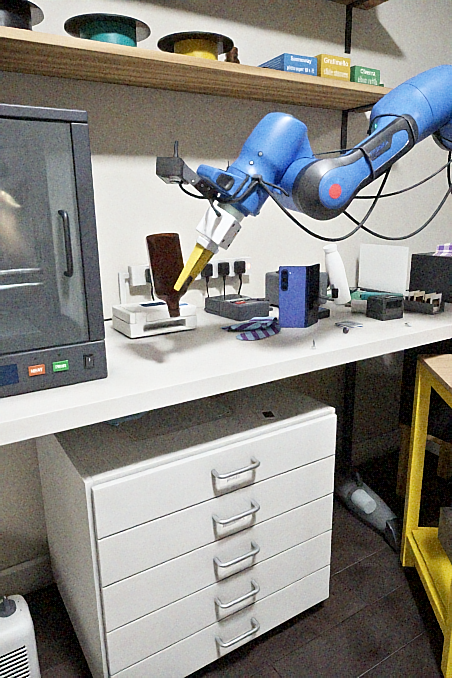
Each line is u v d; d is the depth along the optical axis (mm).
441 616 1172
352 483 1798
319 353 1052
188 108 1411
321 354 1055
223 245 897
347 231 1833
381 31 1722
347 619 1335
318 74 1396
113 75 1206
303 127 852
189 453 1012
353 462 2108
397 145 848
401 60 1799
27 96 1191
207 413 1184
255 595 1179
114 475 931
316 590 1298
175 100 1386
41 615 1364
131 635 1008
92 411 806
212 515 1056
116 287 1408
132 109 1328
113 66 1130
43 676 1185
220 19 1406
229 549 1103
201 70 1175
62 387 872
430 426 1723
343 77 1429
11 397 830
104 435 1091
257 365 976
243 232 1594
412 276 1696
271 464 1117
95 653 1056
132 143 1347
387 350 1167
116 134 1320
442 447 1995
